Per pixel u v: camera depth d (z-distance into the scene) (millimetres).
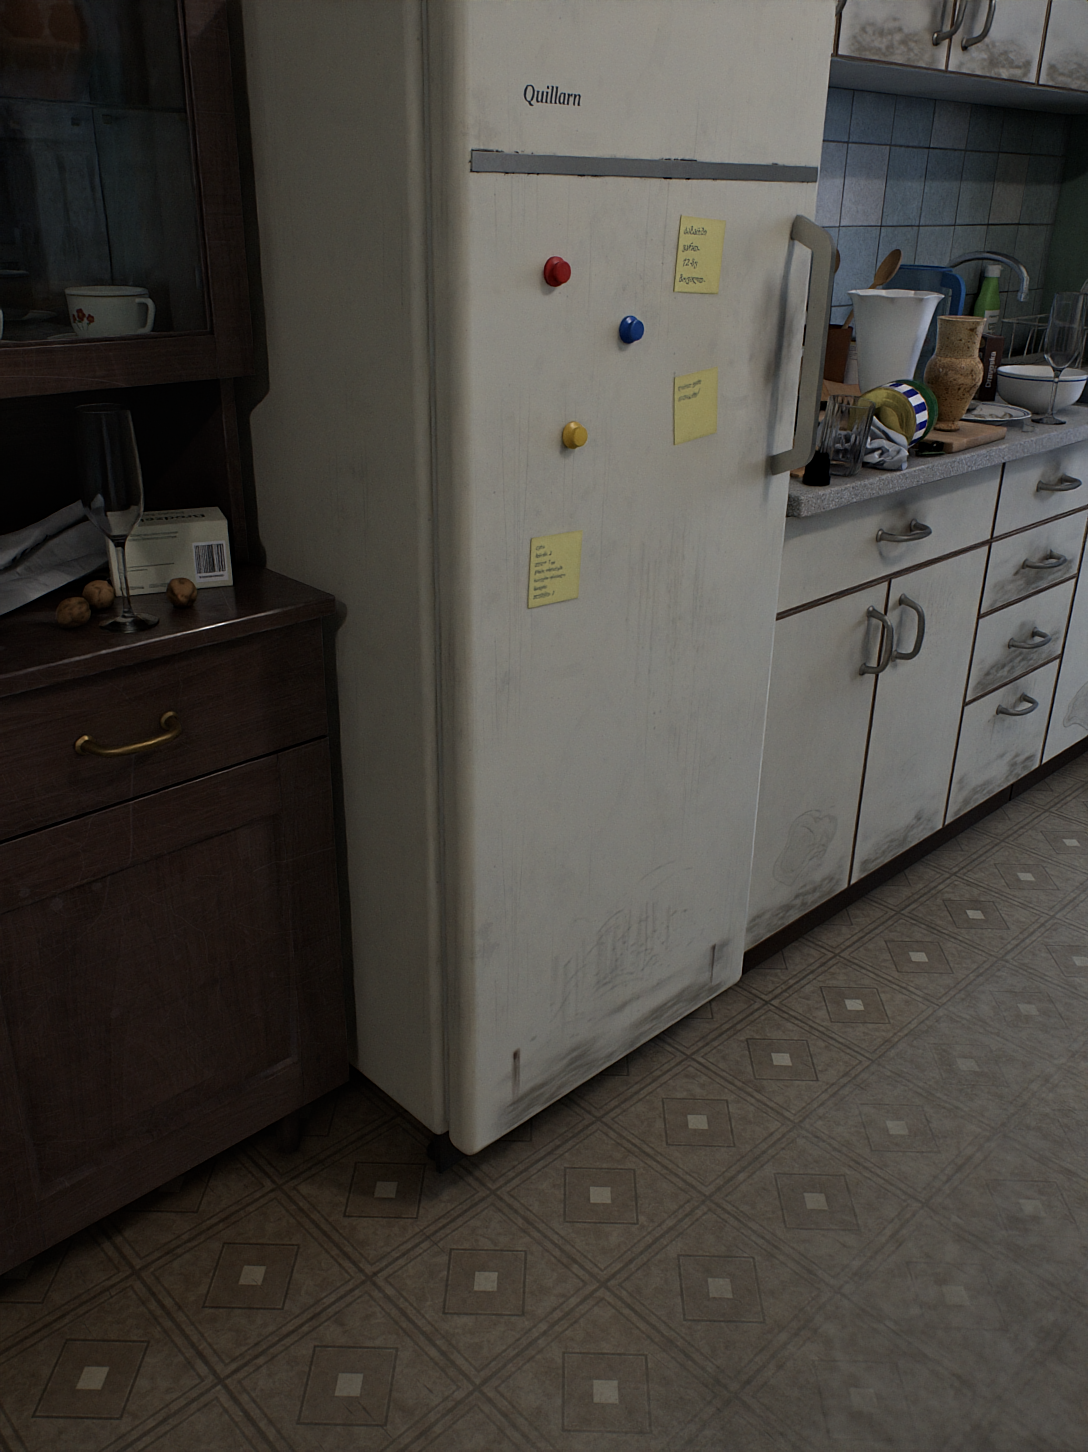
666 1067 1828
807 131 1375
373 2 1083
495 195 1099
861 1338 1402
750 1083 1799
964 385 1893
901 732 2079
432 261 1120
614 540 1353
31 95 1196
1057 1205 1593
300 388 1327
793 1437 1290
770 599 1605
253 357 1309
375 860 1480
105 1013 1309
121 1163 1384
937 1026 1931
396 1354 1373
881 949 2126
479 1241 1521
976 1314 1435
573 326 1213
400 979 1513
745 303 1389
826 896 2066
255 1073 1497
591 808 1470
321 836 1446
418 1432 1288
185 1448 1268
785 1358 1376
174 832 1300
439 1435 1285
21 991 1236
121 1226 1534
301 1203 1573
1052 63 2246
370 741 1416
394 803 1414
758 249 1376
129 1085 1360
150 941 1322
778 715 1783
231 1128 1486
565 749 1402
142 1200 1573
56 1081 1293
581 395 1250
